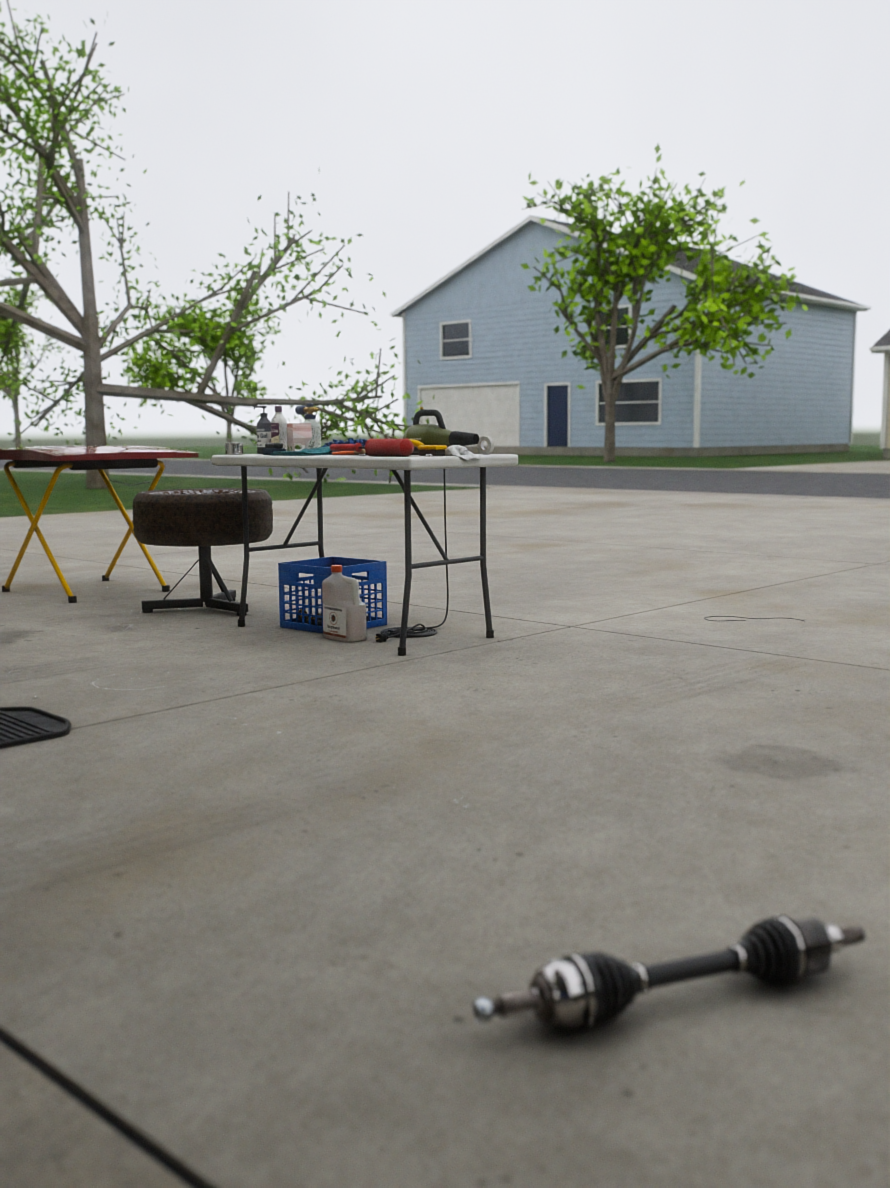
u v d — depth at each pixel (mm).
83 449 5783
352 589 4695
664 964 1677
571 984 1585
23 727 3307
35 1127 1401
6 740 3159
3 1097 1465
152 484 6217
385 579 5035
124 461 5933
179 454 5974
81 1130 1395
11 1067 1535
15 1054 1568
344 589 4668
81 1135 1384
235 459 4871
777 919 1748
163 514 5192
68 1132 1391
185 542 5202
